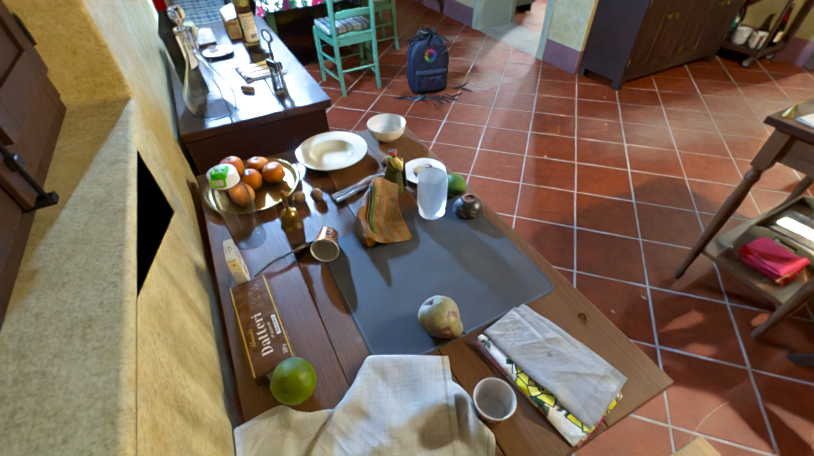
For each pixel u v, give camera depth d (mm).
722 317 1563
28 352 372
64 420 325
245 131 1159
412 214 932
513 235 873
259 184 1005
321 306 749
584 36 3105
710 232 1496
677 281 1700
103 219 511
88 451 307
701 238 1537
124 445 311
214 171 741
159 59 1415
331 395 623
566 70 3371
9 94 499
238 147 1180
